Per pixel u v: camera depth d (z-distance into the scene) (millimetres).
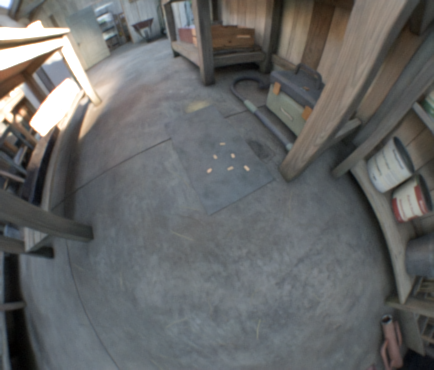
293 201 509
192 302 376
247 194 527
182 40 1006
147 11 1825
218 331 324
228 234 473
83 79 658
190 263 435
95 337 235
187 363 244
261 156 600
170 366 227
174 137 664
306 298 350
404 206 245
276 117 707
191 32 799
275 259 426
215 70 991
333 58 447
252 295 377
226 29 620
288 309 341
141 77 1066
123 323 313
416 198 181
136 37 2472
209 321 343
